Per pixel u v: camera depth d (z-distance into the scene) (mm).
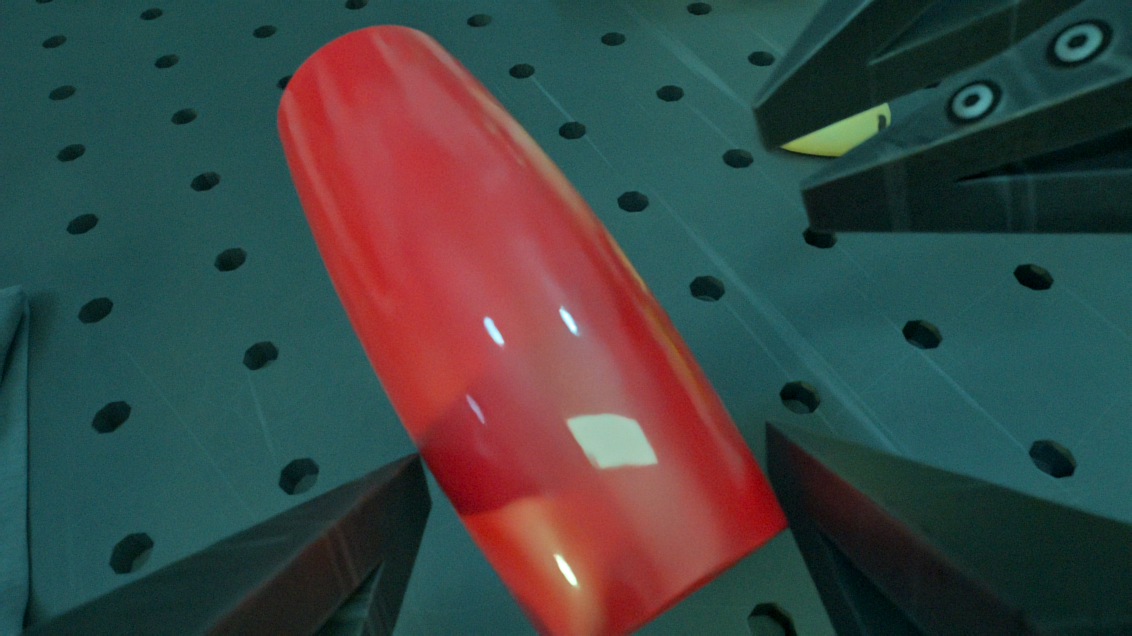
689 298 260
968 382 233
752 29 360
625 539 83
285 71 361
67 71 372
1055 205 93
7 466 233
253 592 69
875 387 234
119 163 325
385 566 97
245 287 276
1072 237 267
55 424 244
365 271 103
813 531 92
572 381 89
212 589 70
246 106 345
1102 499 208
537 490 86
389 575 98
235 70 364
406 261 99
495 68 352
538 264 96
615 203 292
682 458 86
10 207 311
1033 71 82
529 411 88
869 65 110
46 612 206
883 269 263
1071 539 59
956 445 220
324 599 81
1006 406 227
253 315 267
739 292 261
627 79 341
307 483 238
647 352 93
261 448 234
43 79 369
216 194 309
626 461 85
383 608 96
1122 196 91
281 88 360
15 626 195
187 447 235
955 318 248
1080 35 79
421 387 96
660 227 282
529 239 98
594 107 330
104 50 382
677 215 286
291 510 90
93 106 352
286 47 374
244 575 72
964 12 111
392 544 100
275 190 308
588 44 360
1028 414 225
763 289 261
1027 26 113
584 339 91
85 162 327
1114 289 252
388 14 388
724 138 312
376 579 95
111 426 253
